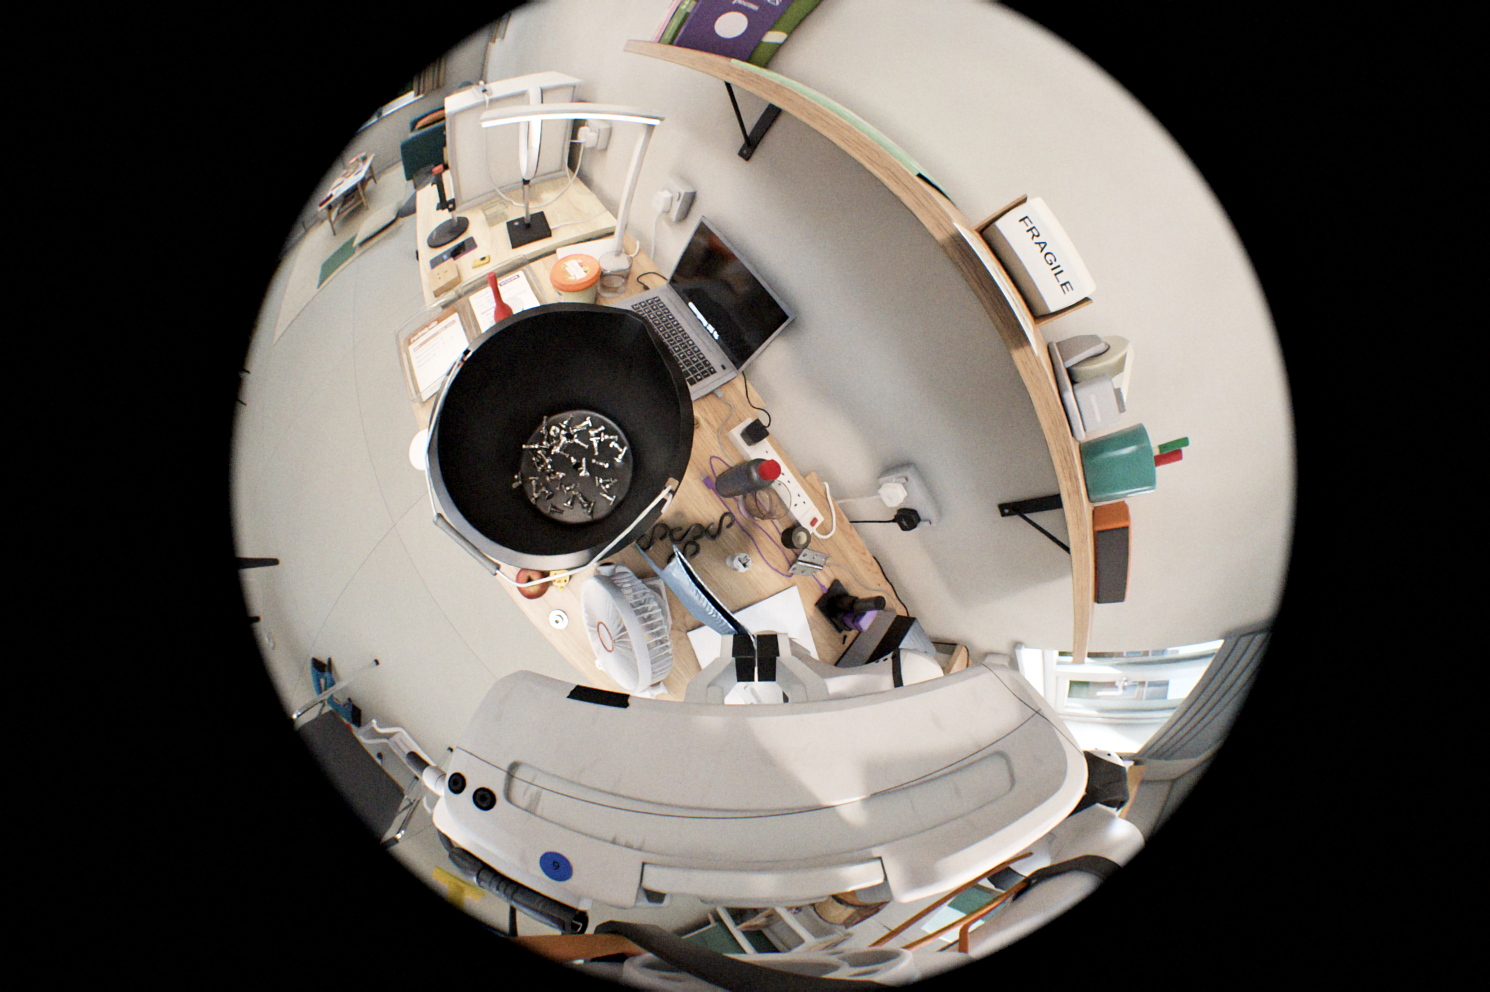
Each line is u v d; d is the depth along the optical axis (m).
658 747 0.060
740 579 0.618
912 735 0.060
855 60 0.117
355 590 0.416
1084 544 0.191
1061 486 0.193
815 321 0.527
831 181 0.315
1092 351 0.171
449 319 0.380
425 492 0.756
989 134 0.126
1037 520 0.414
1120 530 0.204
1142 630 0.244
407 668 0.498
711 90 0.243
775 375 0.695
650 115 0.238
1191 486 0.129
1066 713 0.695
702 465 0.629
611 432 0.536
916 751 0.055
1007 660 0.628
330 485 0.389
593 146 0.433
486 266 0.431
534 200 0.498
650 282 0.647
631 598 0.383
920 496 0.564
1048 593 0.453
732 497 0.646
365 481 0.554
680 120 0.325
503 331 0.257
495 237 0.439
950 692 0.073
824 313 0.503
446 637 0.678
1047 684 0.731
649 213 0.581
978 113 0.109
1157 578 0.210
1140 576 0.247
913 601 0.848
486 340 0.242
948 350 0.389
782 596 0.644
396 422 0.686
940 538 0.628
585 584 0.377
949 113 0.133
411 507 0.705
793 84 0.110
